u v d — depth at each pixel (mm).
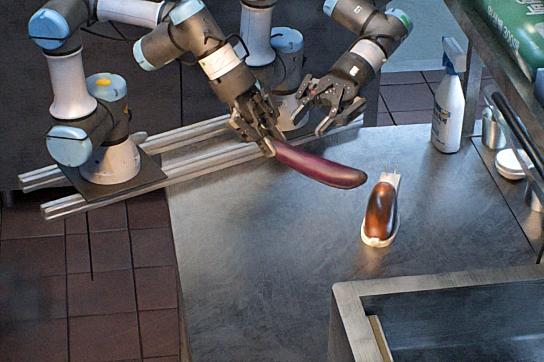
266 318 2114
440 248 2297
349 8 2192
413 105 4424
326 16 3508
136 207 3840
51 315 3386
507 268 1745
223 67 2020
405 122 4320
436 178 2502
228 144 2597
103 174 2385
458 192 2459
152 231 3734
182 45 2027
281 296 2167
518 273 1735
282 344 2058
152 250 3651
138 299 3453
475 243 2313
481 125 2686
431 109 4408
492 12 1909
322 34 3540
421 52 4779
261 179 2485
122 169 2389
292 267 2239
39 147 3601
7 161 3611
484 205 2422
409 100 4455
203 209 2390
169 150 2572
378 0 2243
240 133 2034
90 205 2374
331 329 1728
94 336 3315
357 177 2009
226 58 2019
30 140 3582
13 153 3598
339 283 1708
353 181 2012
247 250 2280
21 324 3350
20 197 3874
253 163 2536
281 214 2381
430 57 4745
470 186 2479
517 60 1825
